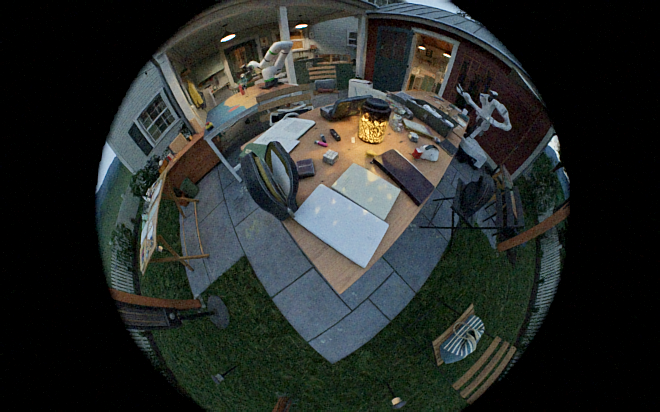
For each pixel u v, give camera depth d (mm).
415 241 1046
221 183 1387
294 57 2313
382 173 426
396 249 1027
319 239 339
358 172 405
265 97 714
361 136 485
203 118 1625
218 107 1134
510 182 791
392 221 354
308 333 754
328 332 760
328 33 1865
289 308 844
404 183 384
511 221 316
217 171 1498
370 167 437
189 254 975
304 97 786
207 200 1286
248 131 1888
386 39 1256
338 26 1650
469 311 382
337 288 287
